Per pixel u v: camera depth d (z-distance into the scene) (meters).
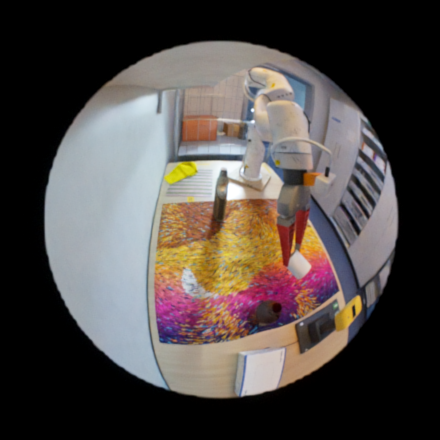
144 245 0.442
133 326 0.211
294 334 0.288
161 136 0.677
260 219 0.610
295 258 0.313
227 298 0.383
